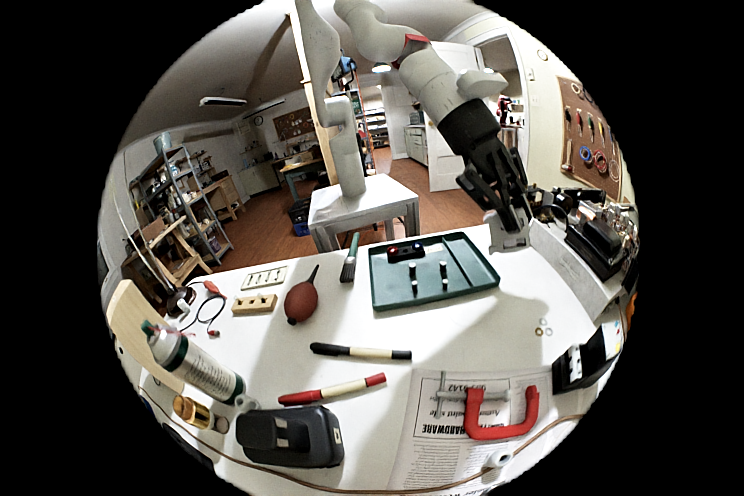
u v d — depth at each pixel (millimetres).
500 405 134
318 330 265
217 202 3233
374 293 302
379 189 641
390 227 952
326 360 224
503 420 119
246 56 1270
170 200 1651
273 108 3906
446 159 2256
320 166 2113
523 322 203
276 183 4647
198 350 149
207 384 140
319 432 123
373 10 138
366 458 122
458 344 208
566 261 218
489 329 212
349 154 550
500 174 186
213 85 1562
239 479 70
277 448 78
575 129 687
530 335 185
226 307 335
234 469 85
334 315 284
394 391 180
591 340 97
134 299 138
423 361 202
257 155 4615
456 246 357
